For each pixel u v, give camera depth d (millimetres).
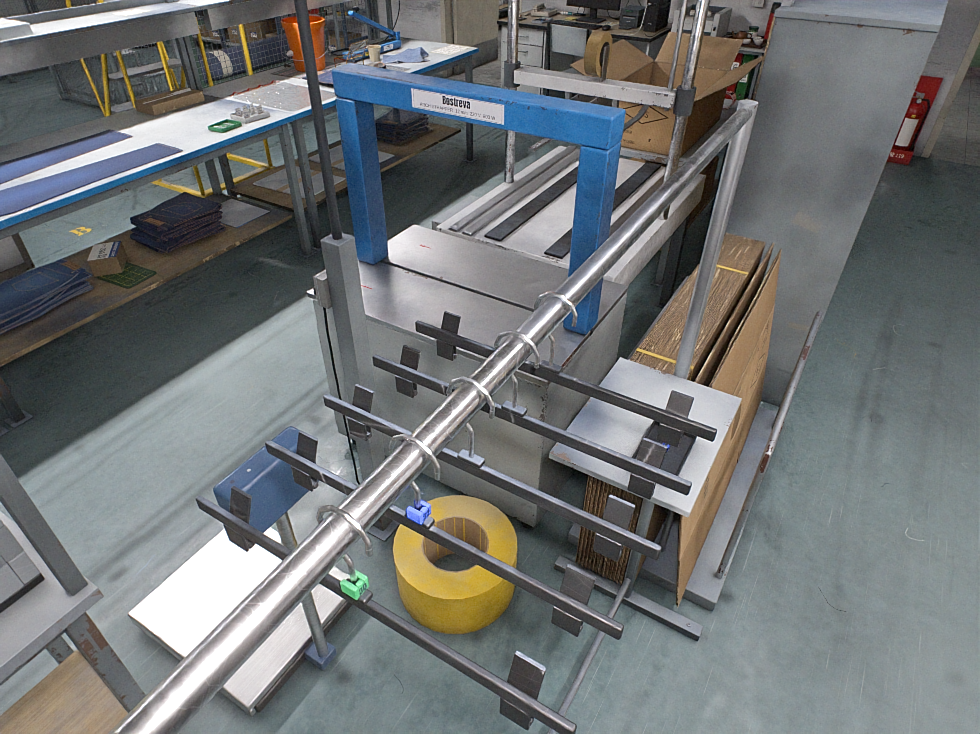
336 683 1800
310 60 1294
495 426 1968
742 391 2136
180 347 3053
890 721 1720
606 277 2232
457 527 2053
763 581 2055
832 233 2235
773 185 2254
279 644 1807
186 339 3105
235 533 508
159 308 3322
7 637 1066
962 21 4492
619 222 2529
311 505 2300
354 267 1599
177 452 2508
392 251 2339
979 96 6346
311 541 380
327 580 458
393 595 2017
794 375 1916
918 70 1872
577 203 1690
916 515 2263
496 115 1677
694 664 1842
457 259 2291
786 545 2164
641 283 3517
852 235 2205
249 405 2726
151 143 2954
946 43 4599
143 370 2915
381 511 413
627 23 5277
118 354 3010
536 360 545
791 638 1904
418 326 716
